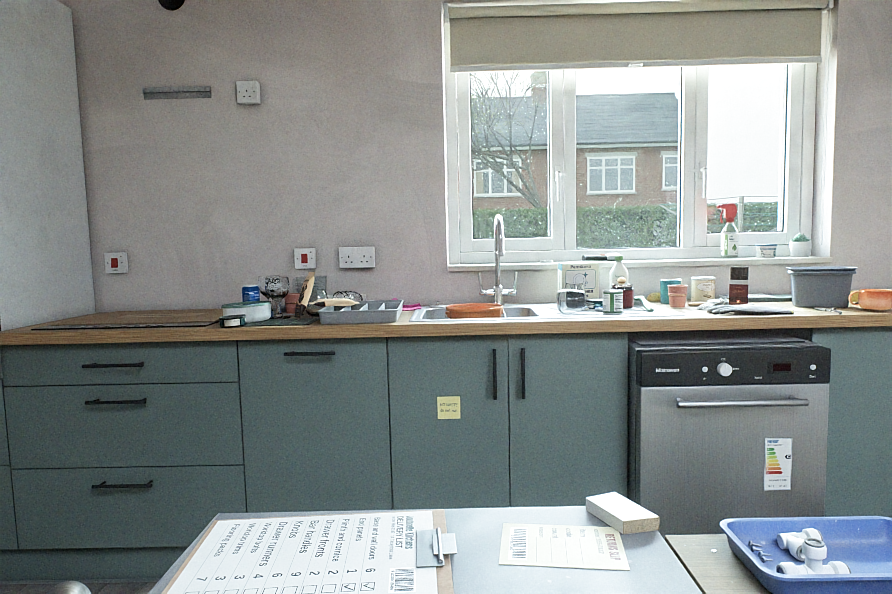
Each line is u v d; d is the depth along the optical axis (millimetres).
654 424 1943
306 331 2004
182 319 2199
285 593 656
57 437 2088
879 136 2527
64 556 2178
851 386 2042
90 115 2554
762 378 1921
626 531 777
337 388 2061
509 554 734
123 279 2618
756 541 893
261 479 2095
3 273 2089
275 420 2074
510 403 2060
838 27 2488
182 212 2588
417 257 2596
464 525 815
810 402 1931
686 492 1963
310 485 2095
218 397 2069
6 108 2120
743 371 1920
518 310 2445
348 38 2513
